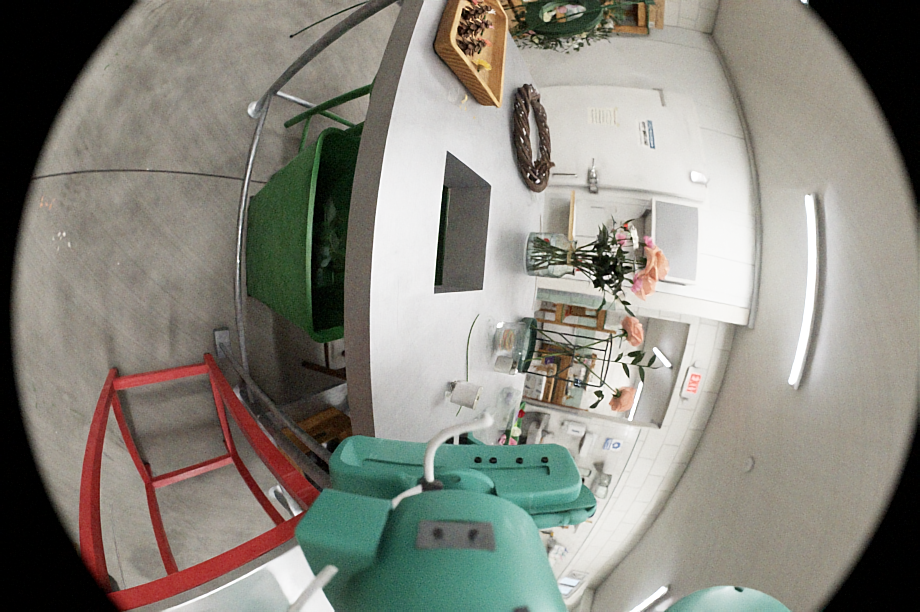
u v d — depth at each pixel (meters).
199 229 0.534
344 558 0.063
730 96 1.030
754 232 1.269
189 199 0.468
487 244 0.472
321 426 0.776
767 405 0.982
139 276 0.352
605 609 1.721
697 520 1.276
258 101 0.517
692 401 1.940
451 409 0.441
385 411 0.284
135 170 0.238
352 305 0.258
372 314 0.249
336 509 0.083
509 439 0.816
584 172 1.841
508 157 0.504
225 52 0.310
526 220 0.682
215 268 0.622
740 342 1.556
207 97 0.363
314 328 0.508
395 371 0.294
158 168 0.319
